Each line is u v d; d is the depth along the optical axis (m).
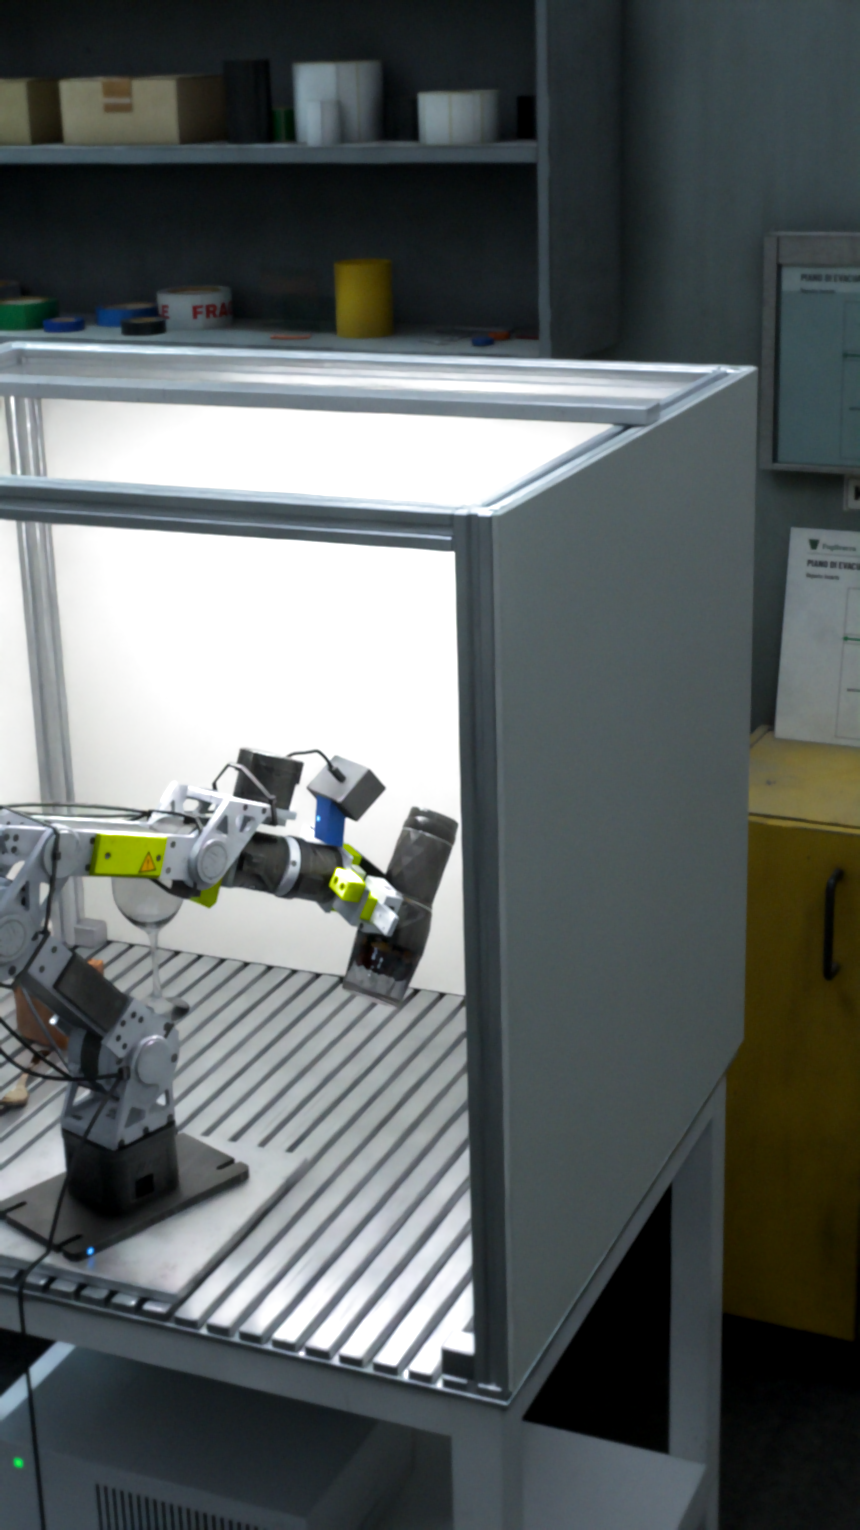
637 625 1.852
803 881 2.777
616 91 2.926
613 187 2.956
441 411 1.910
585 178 2.861
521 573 1.583
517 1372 1.765
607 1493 2.434
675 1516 2.393
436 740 2.394
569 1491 2.439
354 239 3.166
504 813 1.604
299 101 2.974
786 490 3.026
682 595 1.966
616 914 1.883
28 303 3.221
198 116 3.054
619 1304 3.209
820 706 3.048
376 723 2.418
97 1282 1.928
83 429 2.453
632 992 1.952
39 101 3.144
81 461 2.467
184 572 2.458
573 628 1.701
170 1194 2.035
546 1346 1.848
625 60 2.939
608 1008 1.890
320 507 1.586
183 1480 2.280
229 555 2.427
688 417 1.925
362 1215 2.034
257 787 2.049
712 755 2.117
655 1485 2.444
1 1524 2.398
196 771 2.535
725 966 2.249
